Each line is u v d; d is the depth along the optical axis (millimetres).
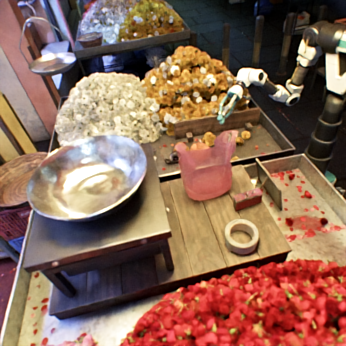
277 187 1043
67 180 849
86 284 872
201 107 1589
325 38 1293
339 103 1432
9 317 823
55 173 831
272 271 797
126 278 870
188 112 1538
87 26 3080
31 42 2639
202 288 767
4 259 2124
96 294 843
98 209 770
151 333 700
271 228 948
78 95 1524
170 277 858
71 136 1501
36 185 762
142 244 743
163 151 1515
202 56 1570
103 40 3073
